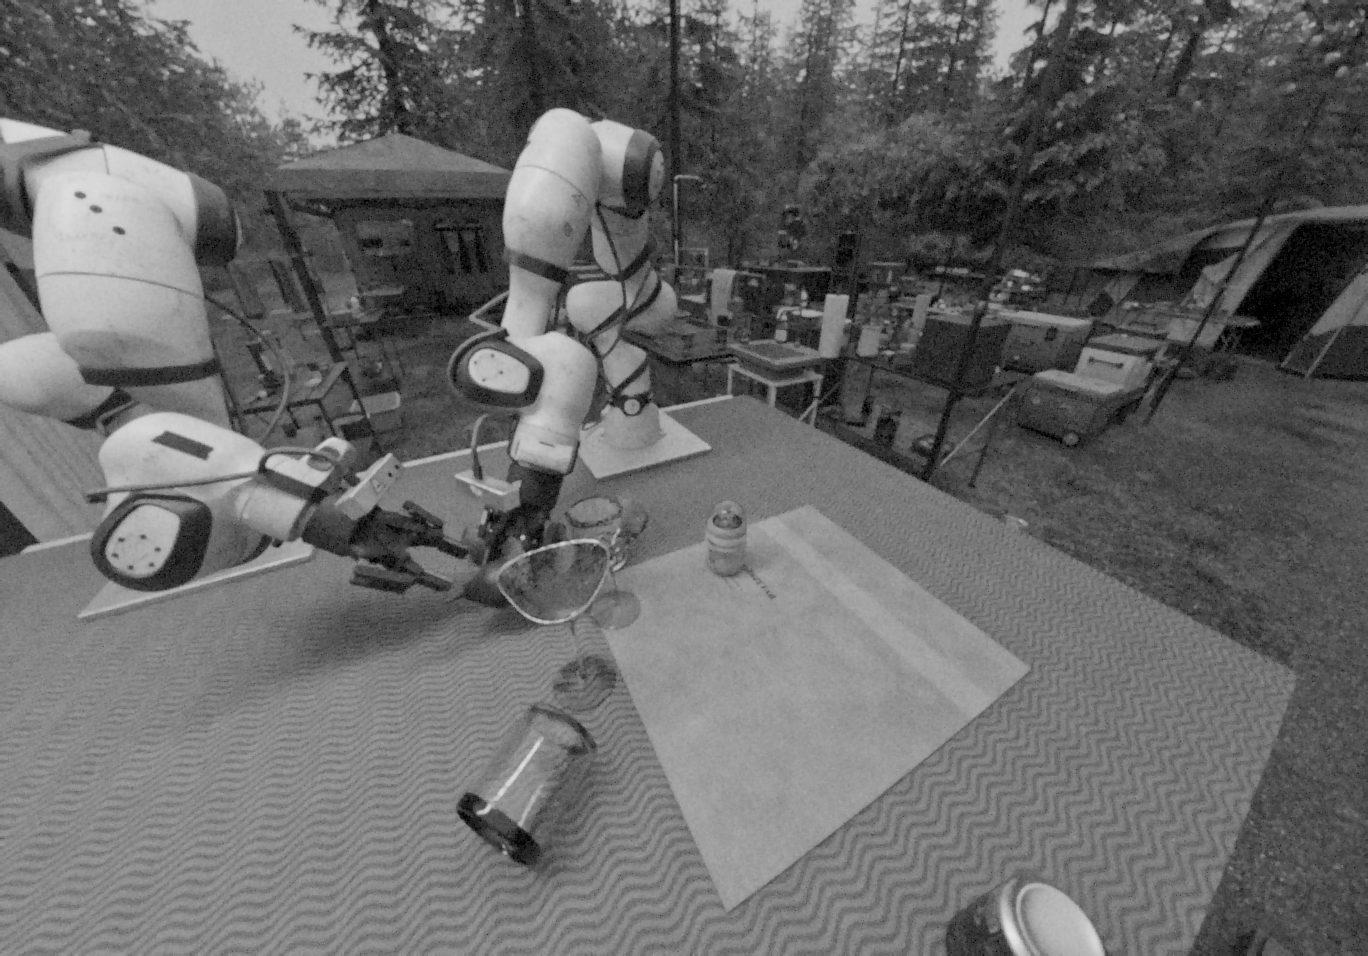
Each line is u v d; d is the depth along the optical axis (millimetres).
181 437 389
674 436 1129
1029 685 510
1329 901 890
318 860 360
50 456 1011
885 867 360
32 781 402
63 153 361
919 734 459
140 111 20118
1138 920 321
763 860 364
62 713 467
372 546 477
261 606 623
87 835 365
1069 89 10860
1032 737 454
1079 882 344
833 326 1885
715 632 586
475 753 446
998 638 573
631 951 315
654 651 559
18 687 494
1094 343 3142
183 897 332
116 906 324
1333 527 2178
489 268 8942
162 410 436
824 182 12547
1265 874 942
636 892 347
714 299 2703
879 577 678
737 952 315
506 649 564
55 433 1037
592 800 409
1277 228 5339
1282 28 11339
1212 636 565
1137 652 546
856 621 600
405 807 399
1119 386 2948
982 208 12199
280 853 363
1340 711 1284
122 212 352
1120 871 349
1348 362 4763
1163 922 319
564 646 569
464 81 20663
